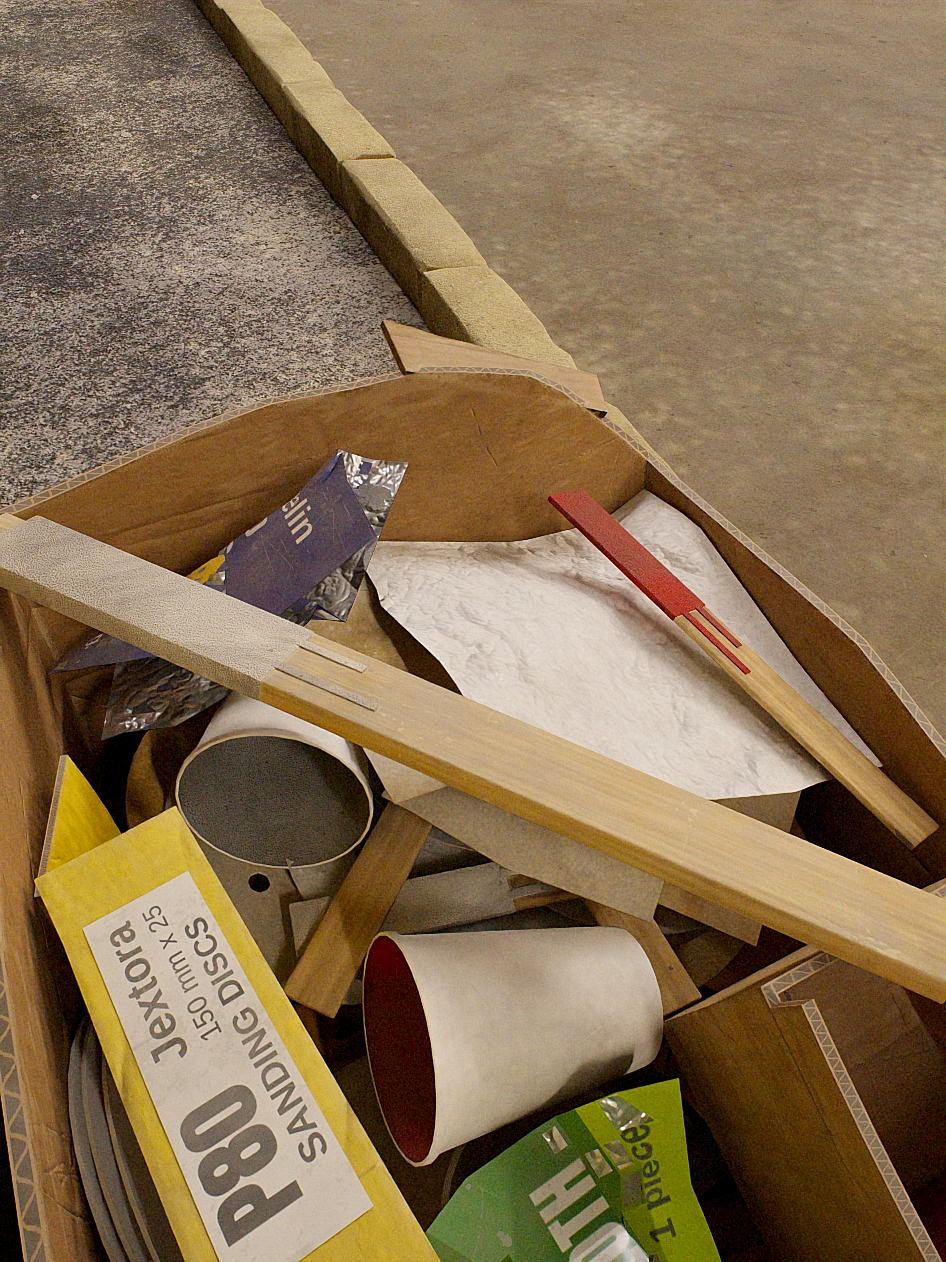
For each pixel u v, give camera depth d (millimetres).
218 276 921
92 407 779
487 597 447
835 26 1526
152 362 823
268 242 967
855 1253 303
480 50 1420
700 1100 375
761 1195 353
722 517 498
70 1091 274
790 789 405
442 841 438
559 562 508
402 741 335
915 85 1363
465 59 1394
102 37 1348
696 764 404
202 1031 262
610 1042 357
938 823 403
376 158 1007
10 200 1016
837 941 305
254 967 275
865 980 410
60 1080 273
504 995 343
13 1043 249
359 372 820
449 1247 320
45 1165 238
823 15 1561
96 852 308
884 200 1118
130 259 939
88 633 448
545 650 414
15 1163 231
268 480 460
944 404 851
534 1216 329
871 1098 390
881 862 441
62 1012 298
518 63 1387
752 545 480
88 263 932
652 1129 337
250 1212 229
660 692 435
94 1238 254
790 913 307
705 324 931
